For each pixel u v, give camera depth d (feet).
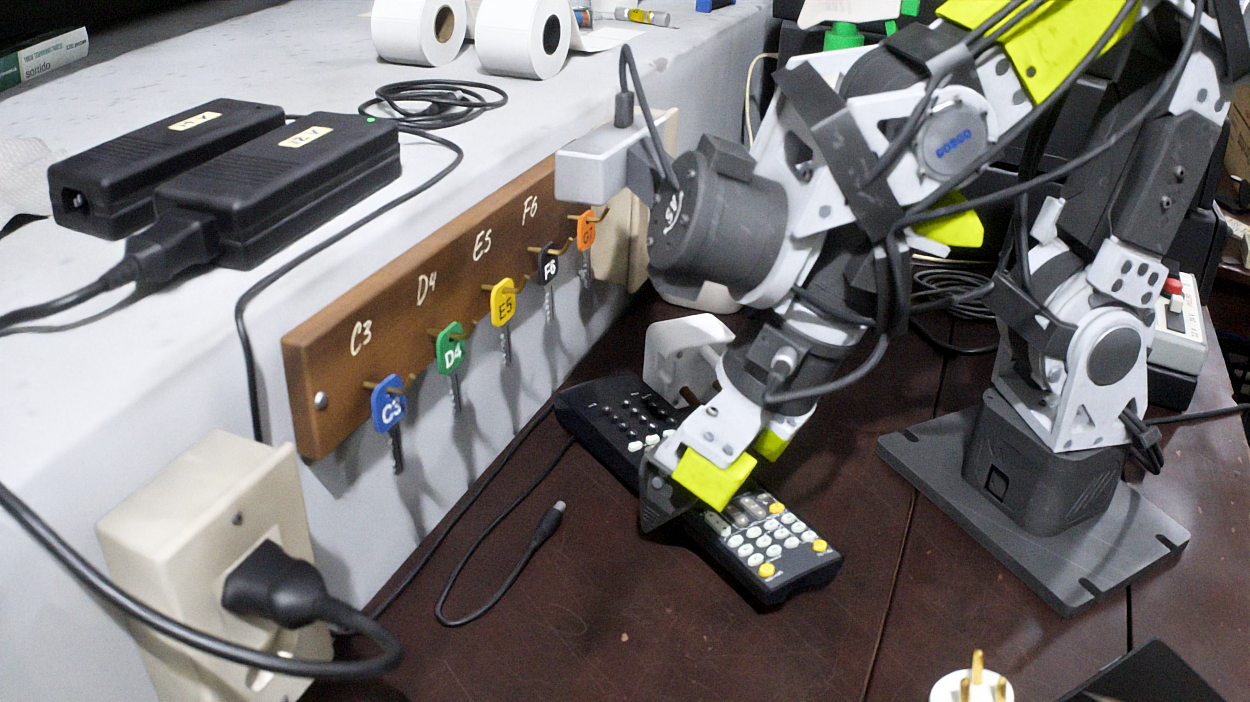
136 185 1.406
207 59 2.448
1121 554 1.713
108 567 1.042
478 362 1.879
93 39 2.779
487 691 1.459
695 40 2.723
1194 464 2.024
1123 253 1.484
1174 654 1.463
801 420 1.623
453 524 1.789
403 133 1.874
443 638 1.551
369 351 1.422
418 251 1.529
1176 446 2.088
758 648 1.558
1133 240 1.497
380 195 1.584
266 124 1.640
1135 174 1.478
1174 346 2.137
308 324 1.313
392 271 1.464
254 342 1.236
